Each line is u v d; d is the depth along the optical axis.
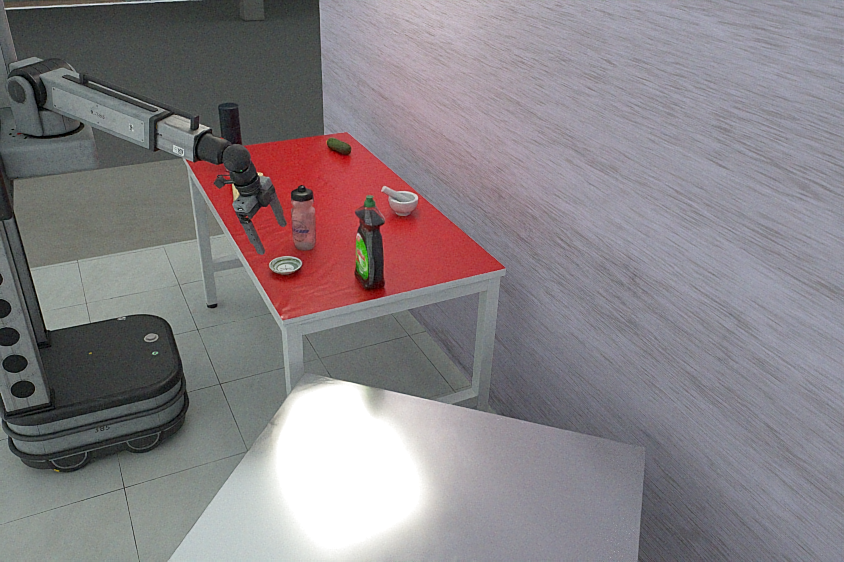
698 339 1.748
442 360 3.037
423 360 3.032
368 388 1.972
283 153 3.018
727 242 1.610
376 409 1.901
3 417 2.296
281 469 1.711
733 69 1.504
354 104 3.425
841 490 1.477
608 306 2.030
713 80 1.555
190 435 2.611
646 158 1.781
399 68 2.913
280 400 2.789
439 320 3.061
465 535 1.567
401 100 2.957
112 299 3.340
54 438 2.334
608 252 1.982
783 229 1.475
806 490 1.555
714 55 1.539
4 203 1.950
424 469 1.727
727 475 1.753
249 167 1.972
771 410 1.595
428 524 1.589
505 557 1.523
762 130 1.472
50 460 2.383
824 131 1.353
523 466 1.746
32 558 2.154
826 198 1.377
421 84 2.771
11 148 1.998
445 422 1.868
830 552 1.532
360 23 3.170
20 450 2.375
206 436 2.610
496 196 2.447
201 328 3.171
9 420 2.286
